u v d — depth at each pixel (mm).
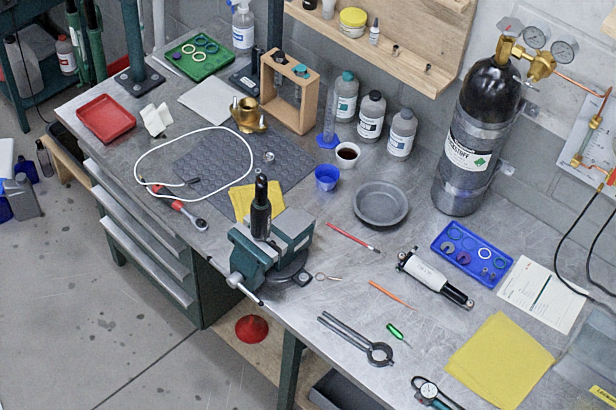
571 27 1360
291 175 1796
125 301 2411
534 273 1527
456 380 1314
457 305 1470
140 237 1998
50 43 3399
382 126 1946
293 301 1494
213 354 2244
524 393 1264
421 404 1273
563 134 1492
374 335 1417
